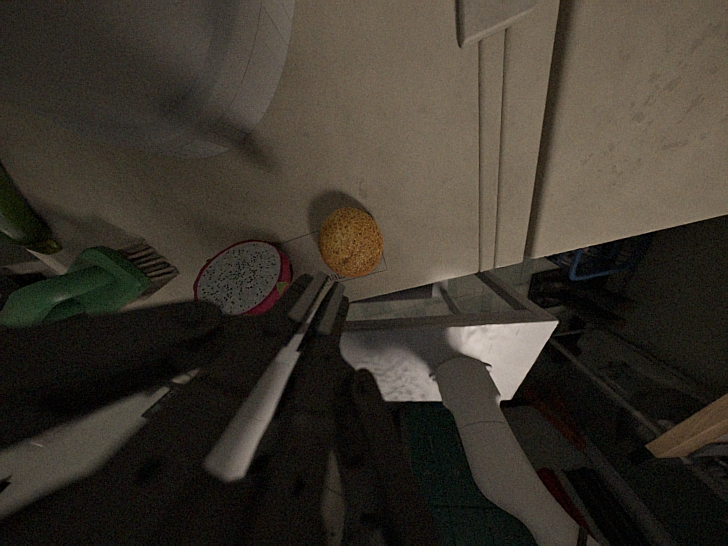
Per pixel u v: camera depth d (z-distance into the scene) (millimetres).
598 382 884
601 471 1424
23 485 498
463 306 1399
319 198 158
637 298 960
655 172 131
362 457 50
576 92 111
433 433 1777
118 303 194
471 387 367
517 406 2042
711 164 126
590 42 100
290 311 57
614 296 919
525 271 1201
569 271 940
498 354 414
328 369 51
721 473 755
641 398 885
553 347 1330
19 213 167
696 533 966
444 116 123
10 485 482
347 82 116
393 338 404
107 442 650
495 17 94
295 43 108
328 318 66
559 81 112
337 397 53
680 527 1035
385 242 176
